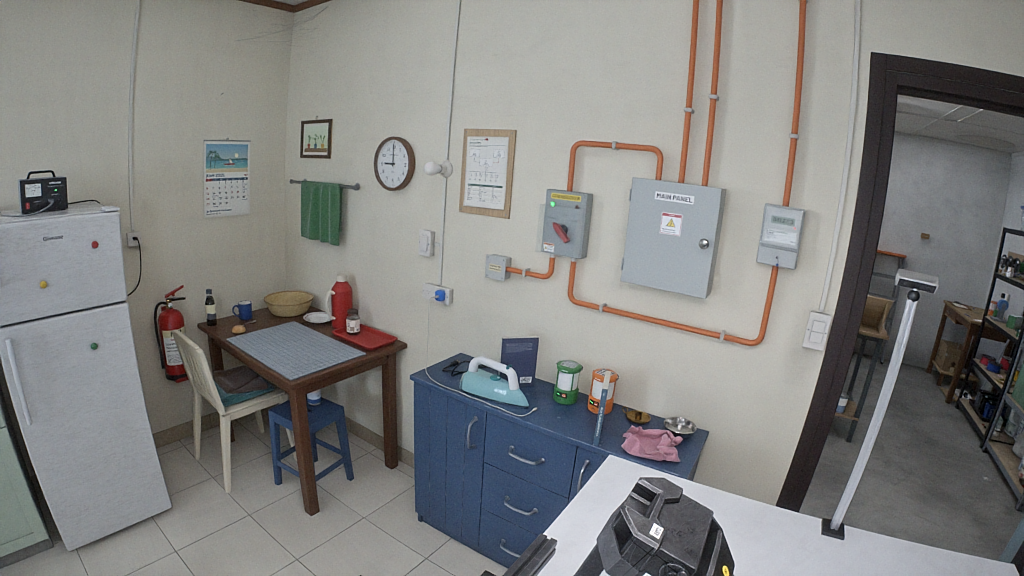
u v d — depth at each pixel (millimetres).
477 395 1793
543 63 1753
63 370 1387
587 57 1656
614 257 1740
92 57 1661
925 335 4421
